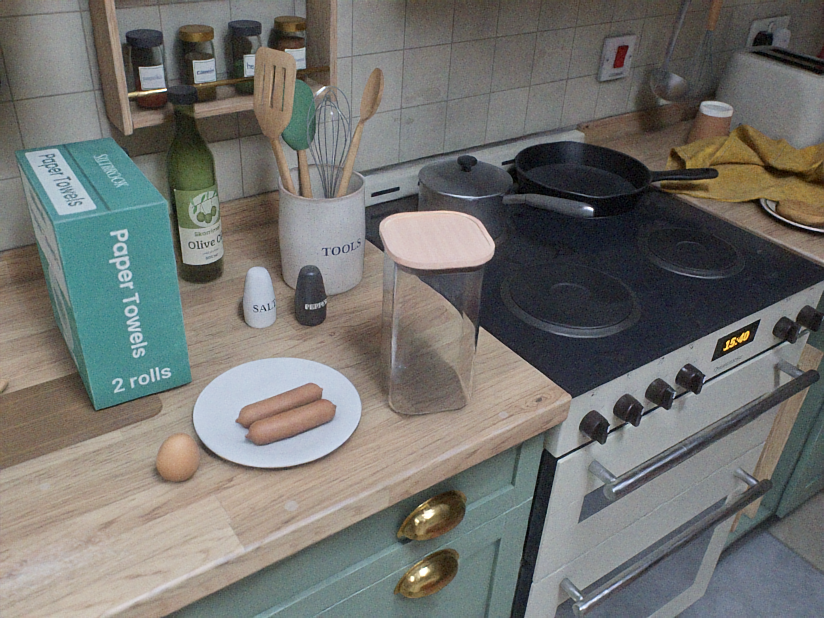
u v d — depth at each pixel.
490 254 0.798
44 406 0.871
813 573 1.878
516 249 1.262
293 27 1.092
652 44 1.641
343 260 1.078
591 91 1.600
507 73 1.442
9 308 1.036
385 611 1.004
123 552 0.716
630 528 1.270
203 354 0.974
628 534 1.277
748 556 1.911
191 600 0.715
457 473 0.932
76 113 1.032
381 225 0.836
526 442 0.991
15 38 0.949
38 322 1.012
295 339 1.011
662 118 1.773
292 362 0.945
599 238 1.311
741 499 1.368
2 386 0.885
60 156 0.890
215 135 1.162
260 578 0.820
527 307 1.101
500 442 0.897
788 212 1.355
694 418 1.207
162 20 1.039
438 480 0.860
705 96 1.836
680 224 1.373
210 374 0.941
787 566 1.892
